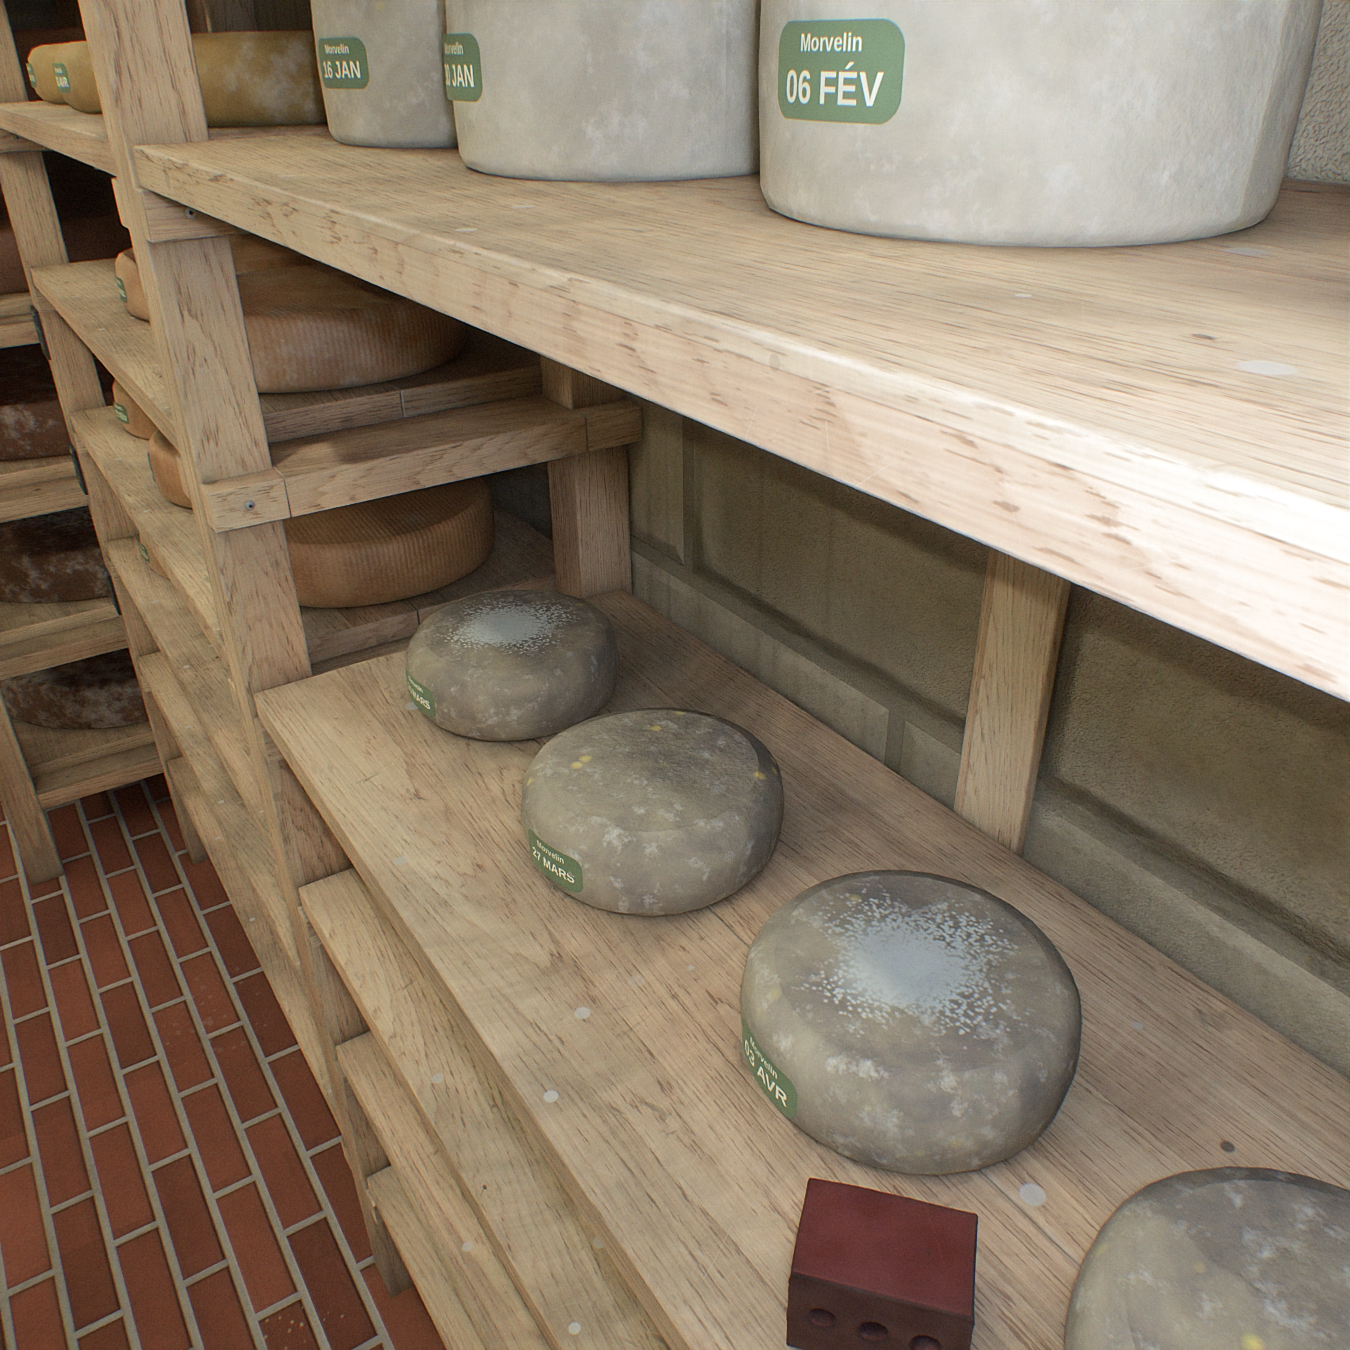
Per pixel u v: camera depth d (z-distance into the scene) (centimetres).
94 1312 143.1
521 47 48.9
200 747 172.8
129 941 203.3
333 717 95.4
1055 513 19.4
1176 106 31.6
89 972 196.5
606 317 30.2
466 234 38.1
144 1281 146.8
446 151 67.1
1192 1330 42.7
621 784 74.9
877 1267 46.7
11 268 182.5
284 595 97.7
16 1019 187.1
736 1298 50.9
